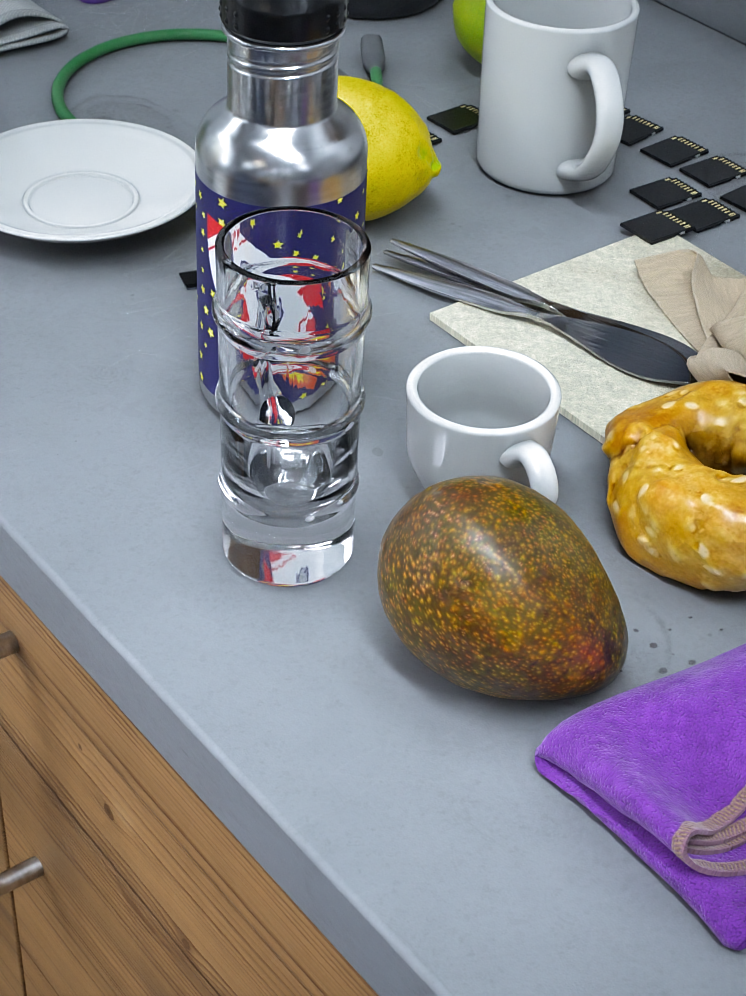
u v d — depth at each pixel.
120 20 1.114
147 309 0.852
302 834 0.600
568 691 0.632
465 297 0.856
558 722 0.646
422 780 0.621
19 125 0.996
